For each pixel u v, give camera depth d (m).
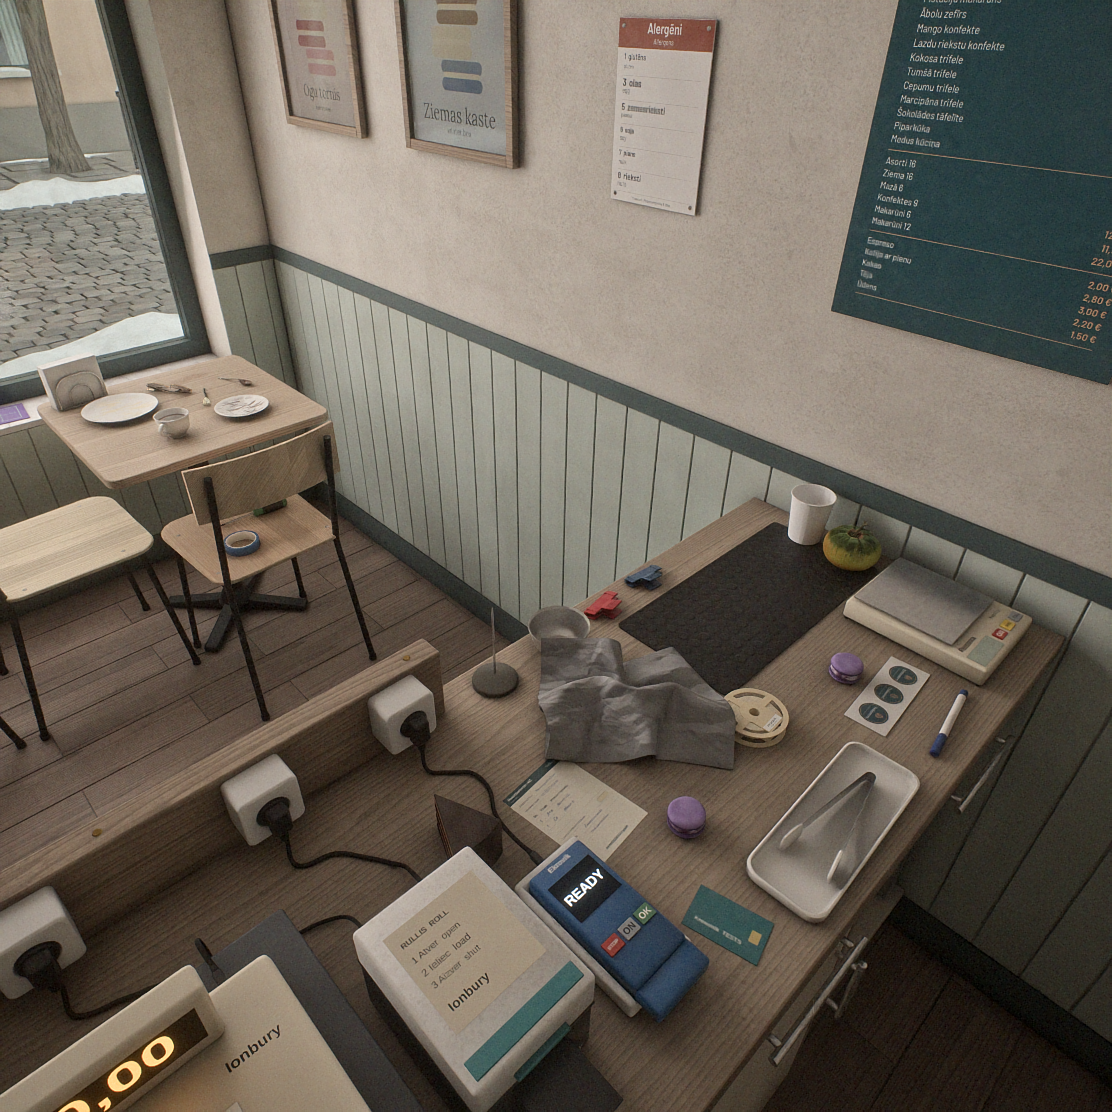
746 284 1.413
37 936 0.723
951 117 1.064
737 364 1.495
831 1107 1.486
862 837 0.932
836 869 0.896
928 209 1.130
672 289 1.537
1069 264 1.033
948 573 1.345
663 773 1.011
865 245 1.216
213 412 2.247
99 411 2.227
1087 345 1.054
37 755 2.154
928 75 1.065
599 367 1.770
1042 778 1.368
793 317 1.371
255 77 2.346
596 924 0.795
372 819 0.949
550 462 2.033
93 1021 0.758
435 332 2.180
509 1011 0.652
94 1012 0.760
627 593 1.319
